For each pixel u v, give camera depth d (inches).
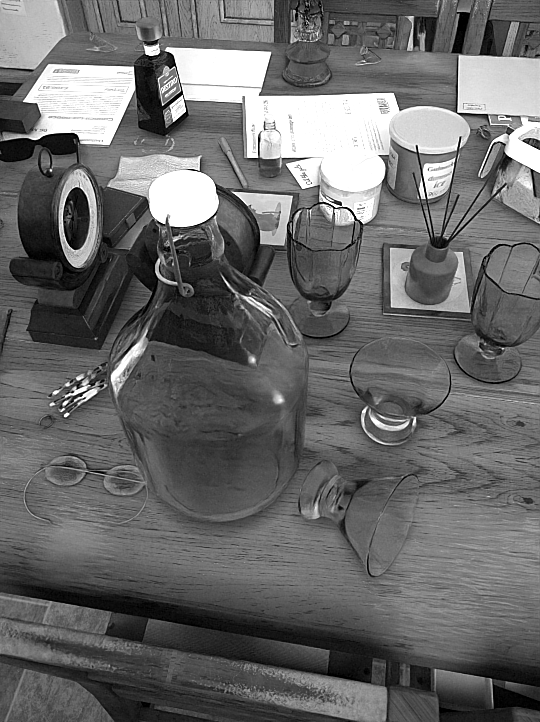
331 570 24.01
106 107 46.16
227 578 23.87
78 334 30.49
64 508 25.85
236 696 17.41
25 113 42.86
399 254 35.04
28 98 47.21
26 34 95.35
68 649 18.12
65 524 25.40
